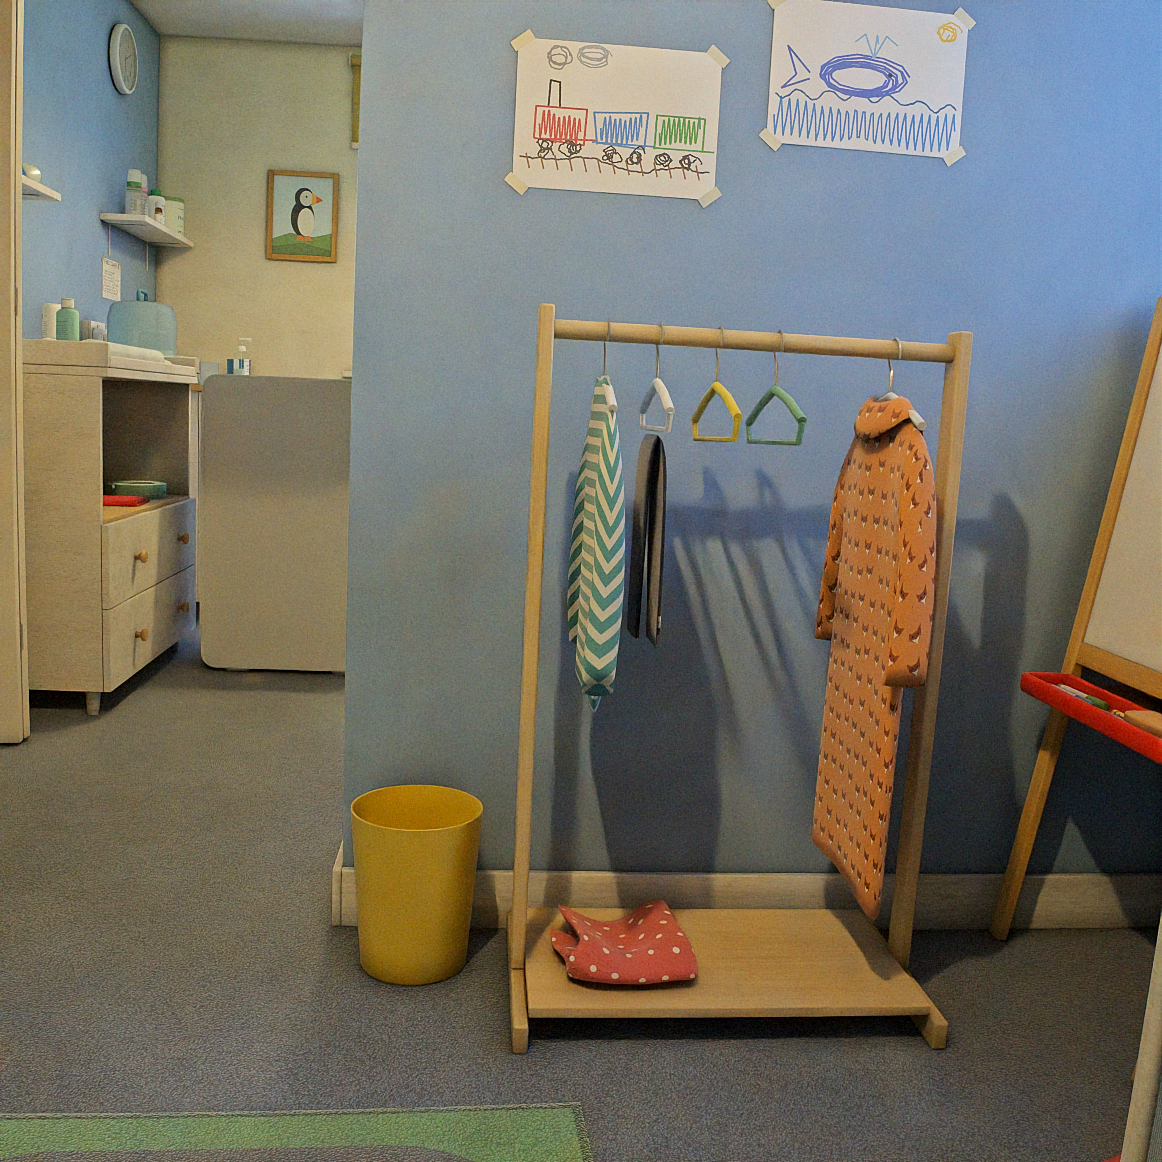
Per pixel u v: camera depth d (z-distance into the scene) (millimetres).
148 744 2590
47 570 2701
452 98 1582
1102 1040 1504
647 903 1669
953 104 1643
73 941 1634
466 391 1647
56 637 2727
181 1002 1488
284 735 2723
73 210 3798
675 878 1776
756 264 1656
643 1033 1480
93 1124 1211
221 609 3282
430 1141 1224
